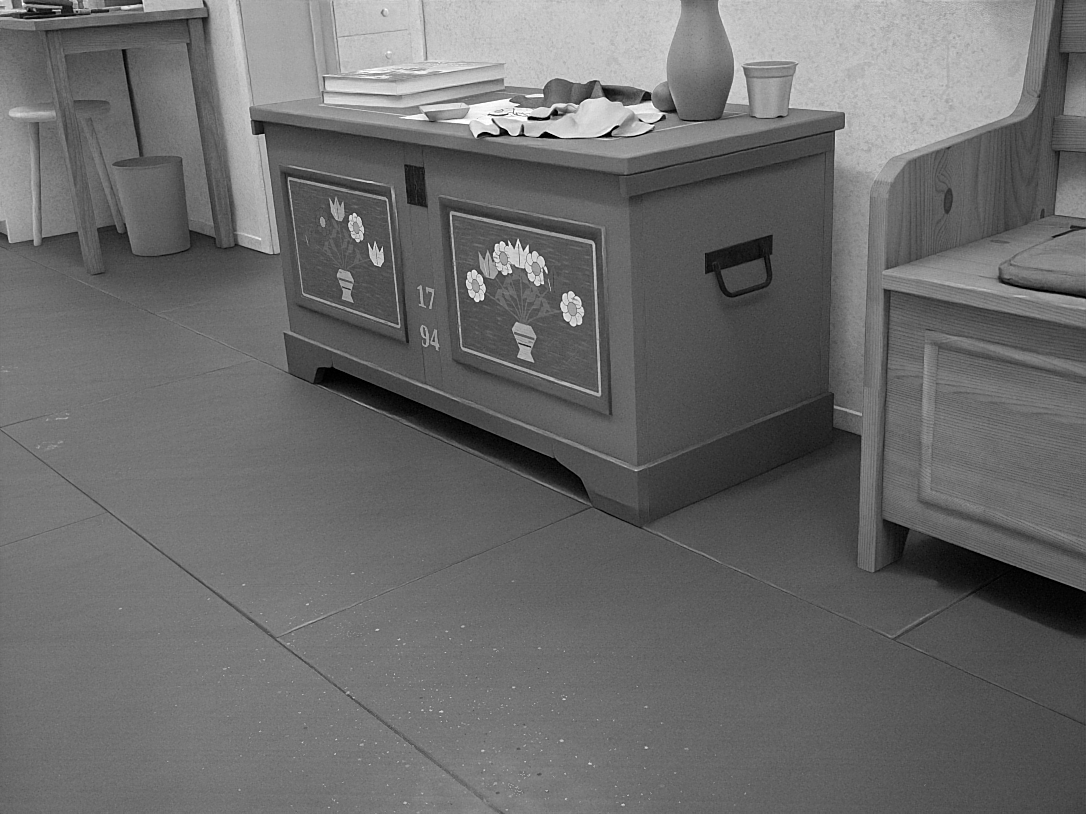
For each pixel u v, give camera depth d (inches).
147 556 81.57
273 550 81.42
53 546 83.79
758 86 83.00
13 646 71.88
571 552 78.69
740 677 64.65
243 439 100.28
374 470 92.84
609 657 67.11
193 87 159.41
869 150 87.16
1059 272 61.39
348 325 105.19
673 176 75.69
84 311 139.53
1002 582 72.36
